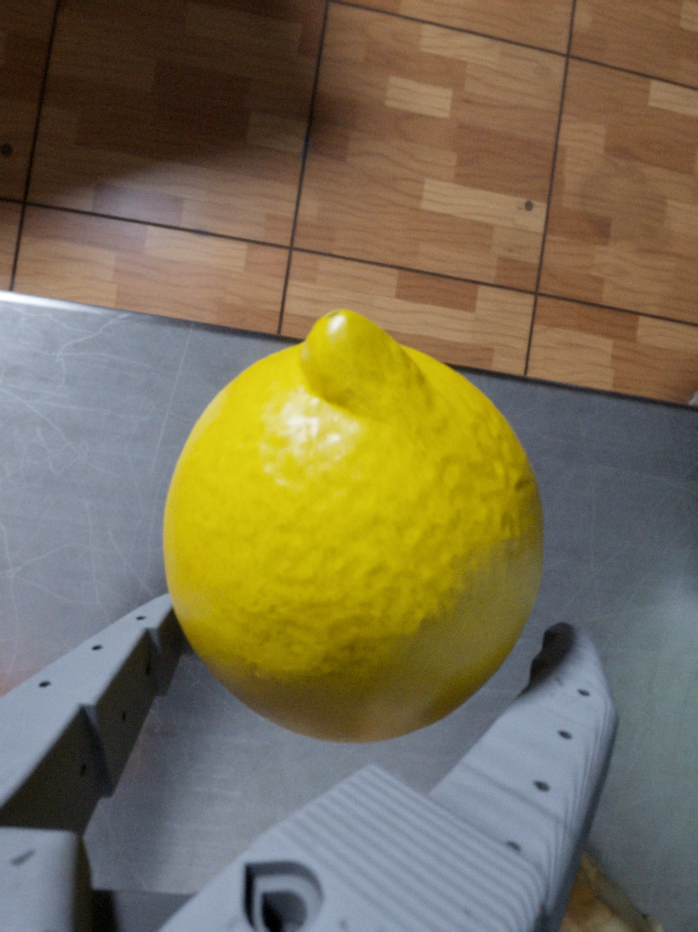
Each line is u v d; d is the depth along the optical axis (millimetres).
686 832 141
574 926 113
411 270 1043
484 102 1048
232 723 128
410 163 1036
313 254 1021
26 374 122
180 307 998
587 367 1081
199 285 1001
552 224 1067
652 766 140
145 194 988
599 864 139
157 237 992
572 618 136
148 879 127
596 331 1082
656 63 1083
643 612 138
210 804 128
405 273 1040
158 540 126
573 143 1069
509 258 1060
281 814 130
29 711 76
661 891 141
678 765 140
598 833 139
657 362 1096
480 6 1044
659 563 139
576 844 60
